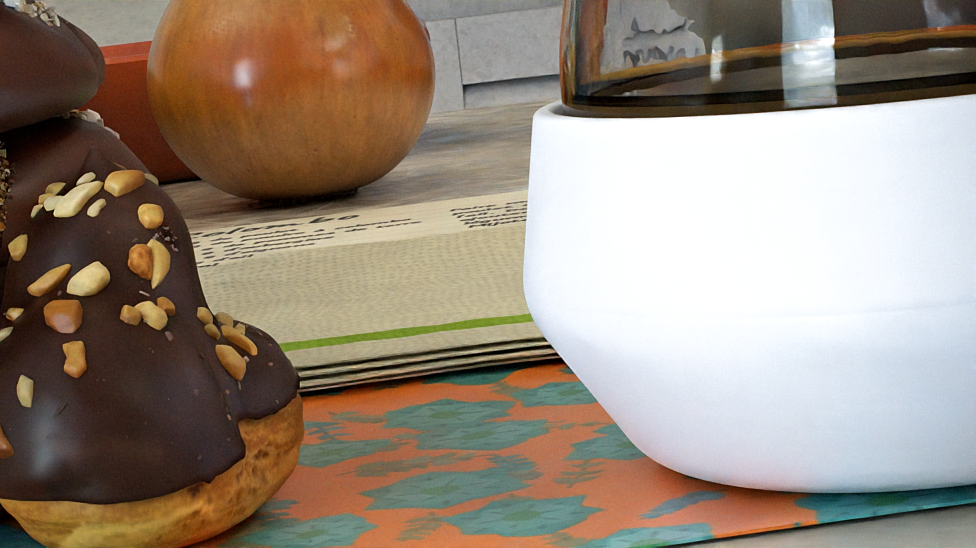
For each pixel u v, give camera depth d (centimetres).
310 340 43.3
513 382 38.9
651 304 28.4
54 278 30.2
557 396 37.9
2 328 30.4
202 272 50.0
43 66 31.1
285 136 69.0
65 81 31.5
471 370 40.1
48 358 29.2
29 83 30.9
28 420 29.0
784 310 27.4
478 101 206.5
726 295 27.7
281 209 71.0
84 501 29.1
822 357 27.5
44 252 30.4
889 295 27.0
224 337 31.4
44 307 29.7
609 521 29.7
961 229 26.9
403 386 39.4
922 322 27.0
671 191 28.2
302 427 32.1
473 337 41.1
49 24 32.3
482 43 205.5
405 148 71.9
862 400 27.8
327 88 68.8
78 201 30.5
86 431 29.0
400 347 40.9
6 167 31.5
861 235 27.1
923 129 27.0
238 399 30.8
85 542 29.6
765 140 27.5
